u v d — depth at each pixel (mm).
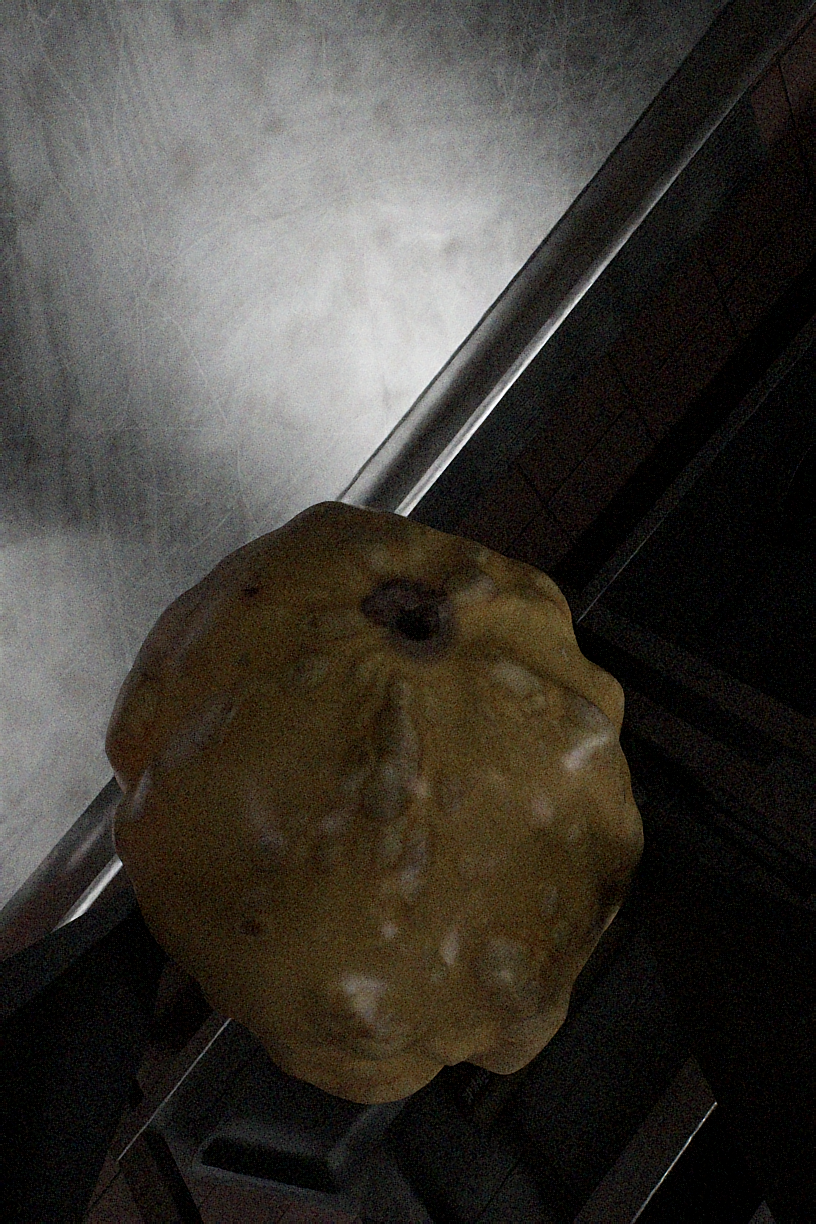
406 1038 106
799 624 1664
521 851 104
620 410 1510
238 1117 1320
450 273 231
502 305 243
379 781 96
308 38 193
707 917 111
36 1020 96
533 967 107
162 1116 1237
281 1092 1352
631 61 238
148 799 102
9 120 171
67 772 225
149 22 177
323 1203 1510
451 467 1351
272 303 209
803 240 1595
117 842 107
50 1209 101
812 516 1542
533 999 109
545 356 1371
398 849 97
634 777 1490
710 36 249
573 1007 1729
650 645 1256
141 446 205
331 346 221
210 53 185
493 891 105
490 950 105
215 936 100
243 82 190
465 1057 118
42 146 175
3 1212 92
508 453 1406
